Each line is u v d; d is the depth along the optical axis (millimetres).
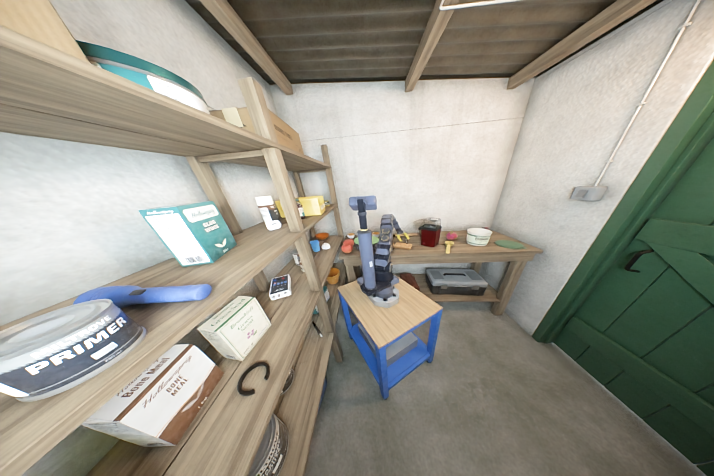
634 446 631
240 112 479
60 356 136
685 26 480
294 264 980
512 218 1129
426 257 1017
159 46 454
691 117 490
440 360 976
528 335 1082
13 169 251
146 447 306
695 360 555
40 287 263
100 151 335
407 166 1166
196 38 563
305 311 606
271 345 485
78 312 164
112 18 369
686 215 548
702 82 470
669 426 618
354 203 546
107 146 345
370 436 707
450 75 922
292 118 1076
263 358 450
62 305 262
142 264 382
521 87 929
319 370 692
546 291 948
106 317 161
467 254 980
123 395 272
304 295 695
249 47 658
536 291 1007
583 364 865
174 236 335
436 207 1294
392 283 739
